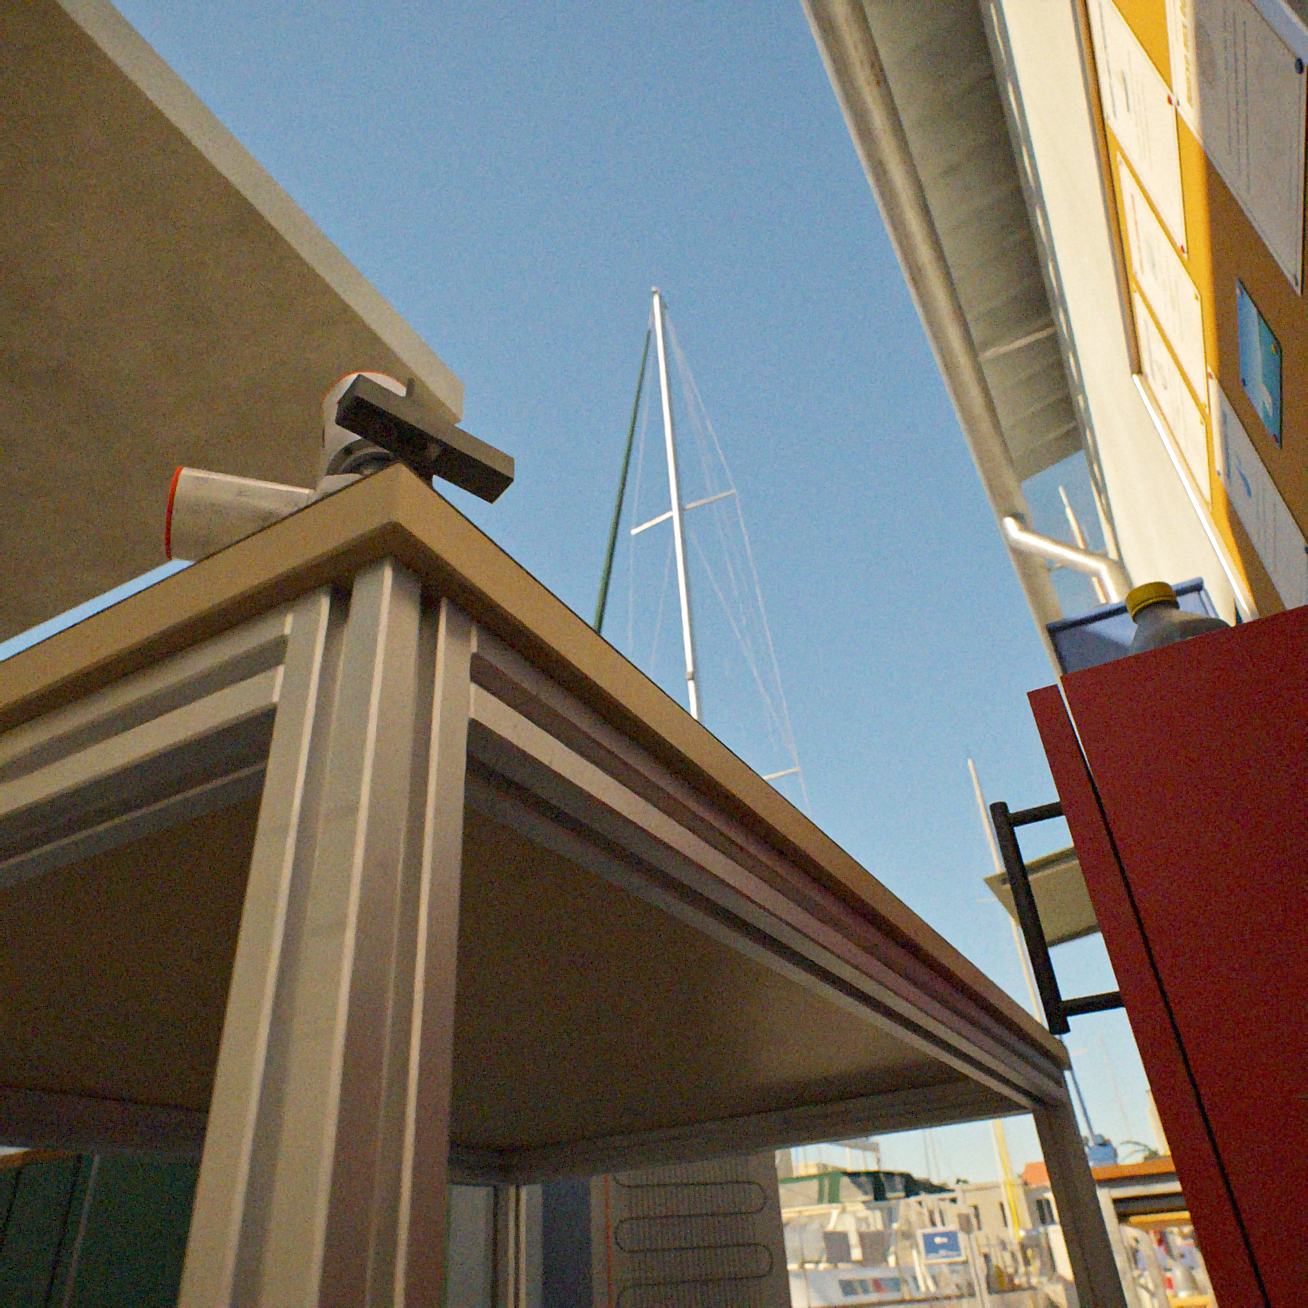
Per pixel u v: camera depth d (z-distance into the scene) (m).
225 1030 0.261
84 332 2.247
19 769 0.394
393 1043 0.267
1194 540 1.647
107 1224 1.951
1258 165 0.719
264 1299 0.218
